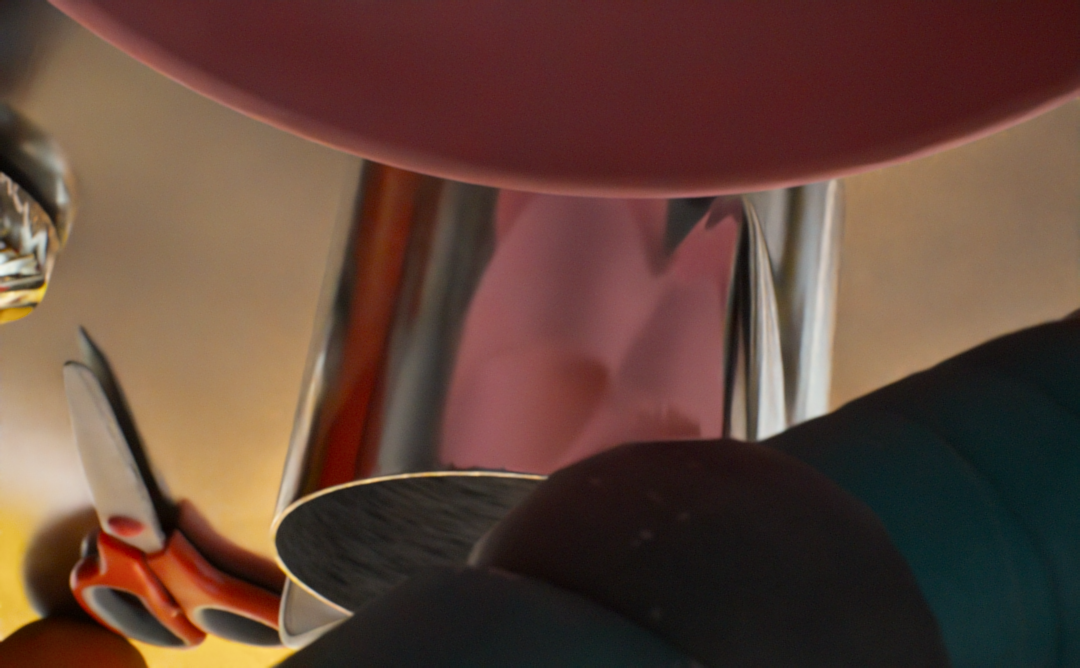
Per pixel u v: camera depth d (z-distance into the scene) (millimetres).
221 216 261
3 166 256
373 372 172
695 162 147
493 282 171
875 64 143
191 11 143
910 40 142
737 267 172
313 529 205
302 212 256
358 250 189
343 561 211
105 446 350
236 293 286
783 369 177
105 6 136
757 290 172
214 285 284
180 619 468
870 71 143
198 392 330
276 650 516
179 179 252
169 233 269
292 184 249
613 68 156
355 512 216
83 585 442
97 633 502
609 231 174
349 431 170
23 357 326
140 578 429
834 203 202
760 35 152
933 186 225
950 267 244
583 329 167
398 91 152
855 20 147
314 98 147
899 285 251
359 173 201
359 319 180
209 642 519
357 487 218
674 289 170
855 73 144
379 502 222
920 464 51
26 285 266
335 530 211
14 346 321
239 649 522
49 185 260
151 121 238
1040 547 50
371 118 149
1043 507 50
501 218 176
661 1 157
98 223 269
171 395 333
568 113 153
